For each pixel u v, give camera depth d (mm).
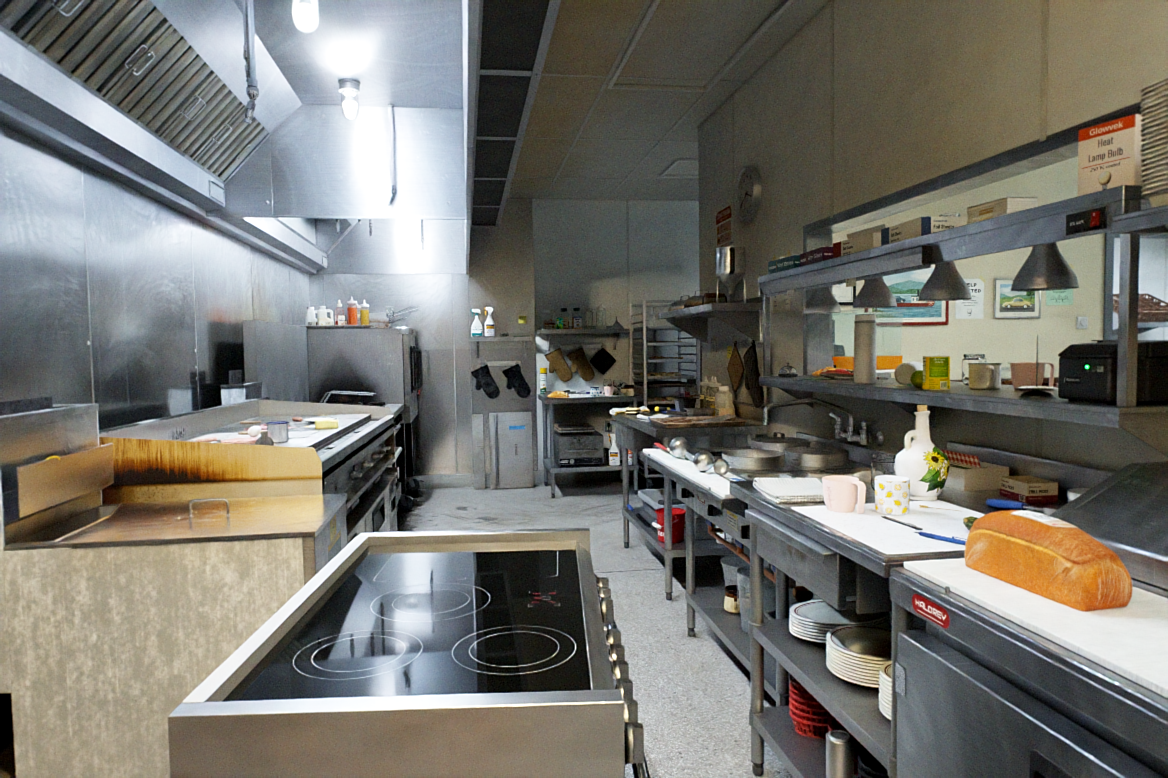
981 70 2332
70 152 2756
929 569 1411
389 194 4229
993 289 5363
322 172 4170
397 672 1182
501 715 1015
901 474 2032
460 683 1139
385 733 1011
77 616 1868
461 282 7339
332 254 7144
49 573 1854
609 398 6805
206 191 3813
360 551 1878
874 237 2601
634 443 4491
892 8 2800
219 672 1134
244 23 2522
